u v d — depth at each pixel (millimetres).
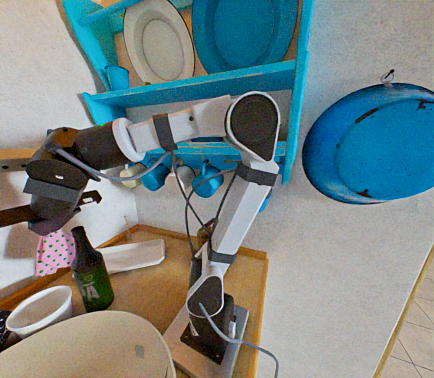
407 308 483
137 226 753
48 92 439
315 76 385
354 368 565
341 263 483
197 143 403
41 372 272
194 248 513
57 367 279
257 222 546
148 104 554
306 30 315
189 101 516
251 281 468
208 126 197
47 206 245
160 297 421
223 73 340
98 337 313
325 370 612
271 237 542
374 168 308
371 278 464
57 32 444
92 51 490
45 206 246
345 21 342
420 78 325
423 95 273
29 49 399
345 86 370
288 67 297
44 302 375
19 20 380
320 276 518
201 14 373
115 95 459
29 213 255
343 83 370
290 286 568
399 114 274
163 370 257
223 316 278
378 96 306
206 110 192
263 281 468
